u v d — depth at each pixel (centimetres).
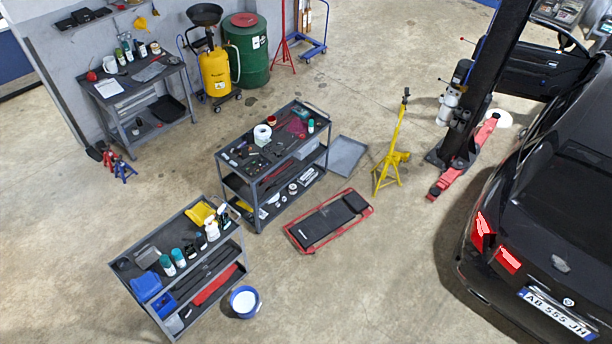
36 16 357.1
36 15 356.6
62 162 460.9
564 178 331.9
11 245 389.6
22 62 514.4
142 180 447.8
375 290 372.4
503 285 306.1
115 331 340.2
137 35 441.5
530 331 314.1
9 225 404.1
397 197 444.9
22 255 383.1
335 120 524.6
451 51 642.2
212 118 518.7
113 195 432.9
